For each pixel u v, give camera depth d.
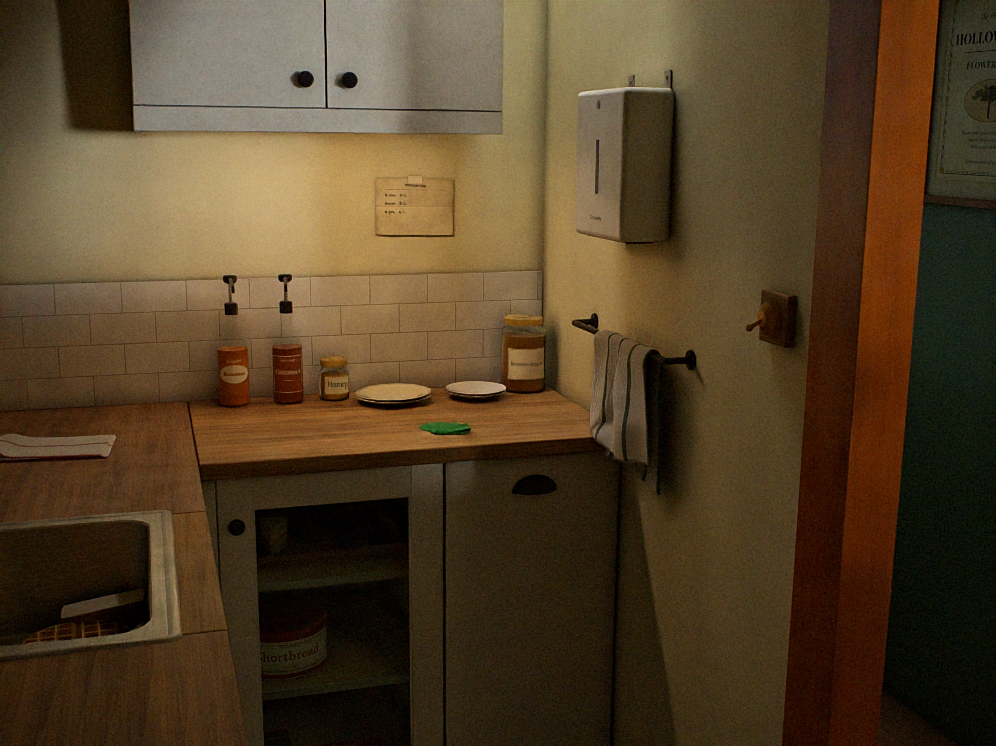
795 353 1.850
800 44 1.788
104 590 1.911
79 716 1.257
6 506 1.976
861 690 1.796
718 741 2.180
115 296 2.692
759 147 1.924
